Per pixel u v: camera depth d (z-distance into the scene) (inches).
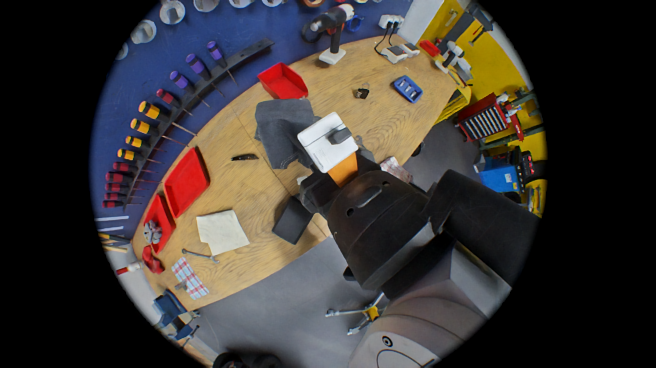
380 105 17.33
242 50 10.69
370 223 2.84
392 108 17.37
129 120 4.79
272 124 14.98
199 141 15.51
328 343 34.77
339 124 3.85
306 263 45.77
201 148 15.34
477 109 38.73
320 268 45.52
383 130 16.61
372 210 3.03
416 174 53.58
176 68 6.51
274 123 14.88
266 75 15.24
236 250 13.27
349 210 3.63
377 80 18.27
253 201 14.52
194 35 5.37
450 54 14.41
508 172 31.01
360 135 16.33
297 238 11.82
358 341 34.91
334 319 39.58
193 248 12.64
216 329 30.94
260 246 13.60
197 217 13.39
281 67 15.75
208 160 15.09
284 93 16.81
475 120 42.47
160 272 9.64
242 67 13.06
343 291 43.39
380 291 41.32
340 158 3.99
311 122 14.82
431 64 21.28
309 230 14.23
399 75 18.99
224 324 33.42
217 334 29.53
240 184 14.78
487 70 29.35
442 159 55.74
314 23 7.70
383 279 2.01
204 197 14.21
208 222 13.51
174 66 6.17
